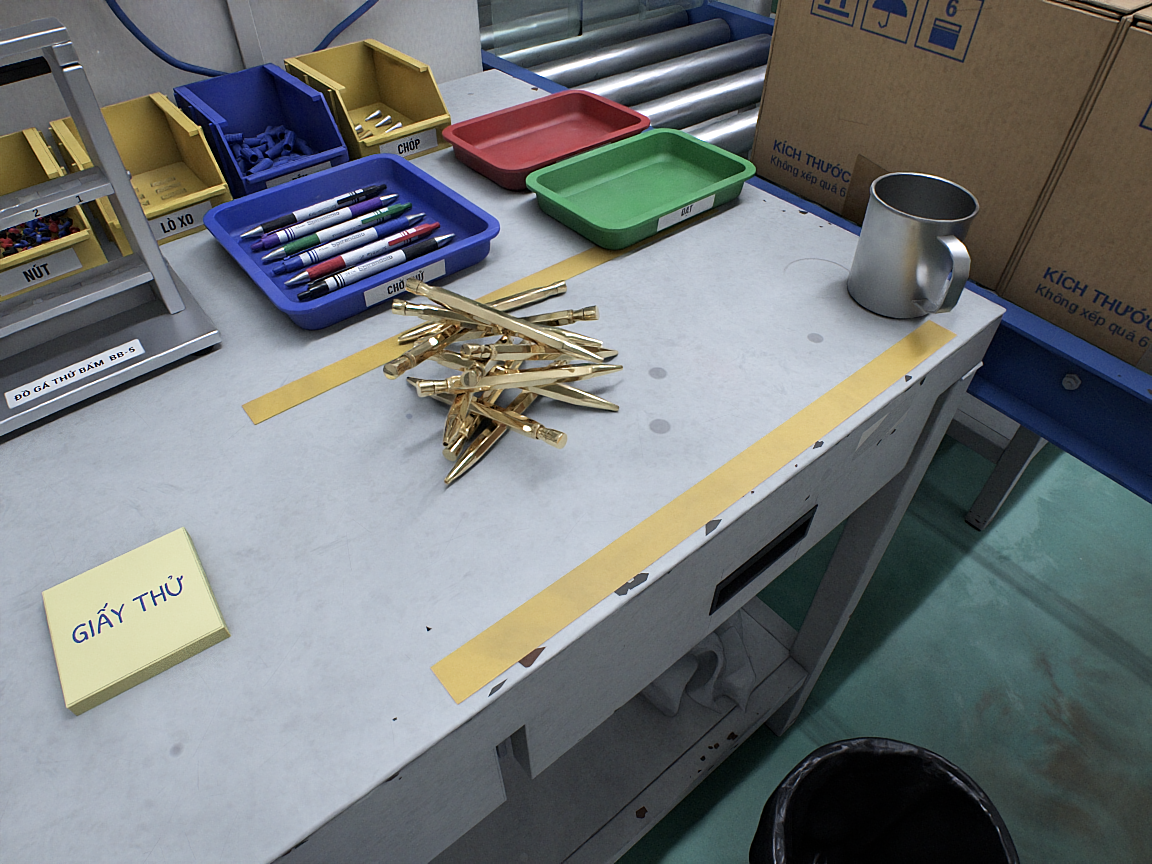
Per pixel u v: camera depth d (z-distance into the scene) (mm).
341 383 489
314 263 590
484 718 339
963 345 527
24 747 313
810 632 893
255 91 745
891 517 701
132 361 483
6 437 454
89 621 349
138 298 526
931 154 626
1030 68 532
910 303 527
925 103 609
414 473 432
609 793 829
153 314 522
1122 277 545
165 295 509
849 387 486
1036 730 1090
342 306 526
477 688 336
